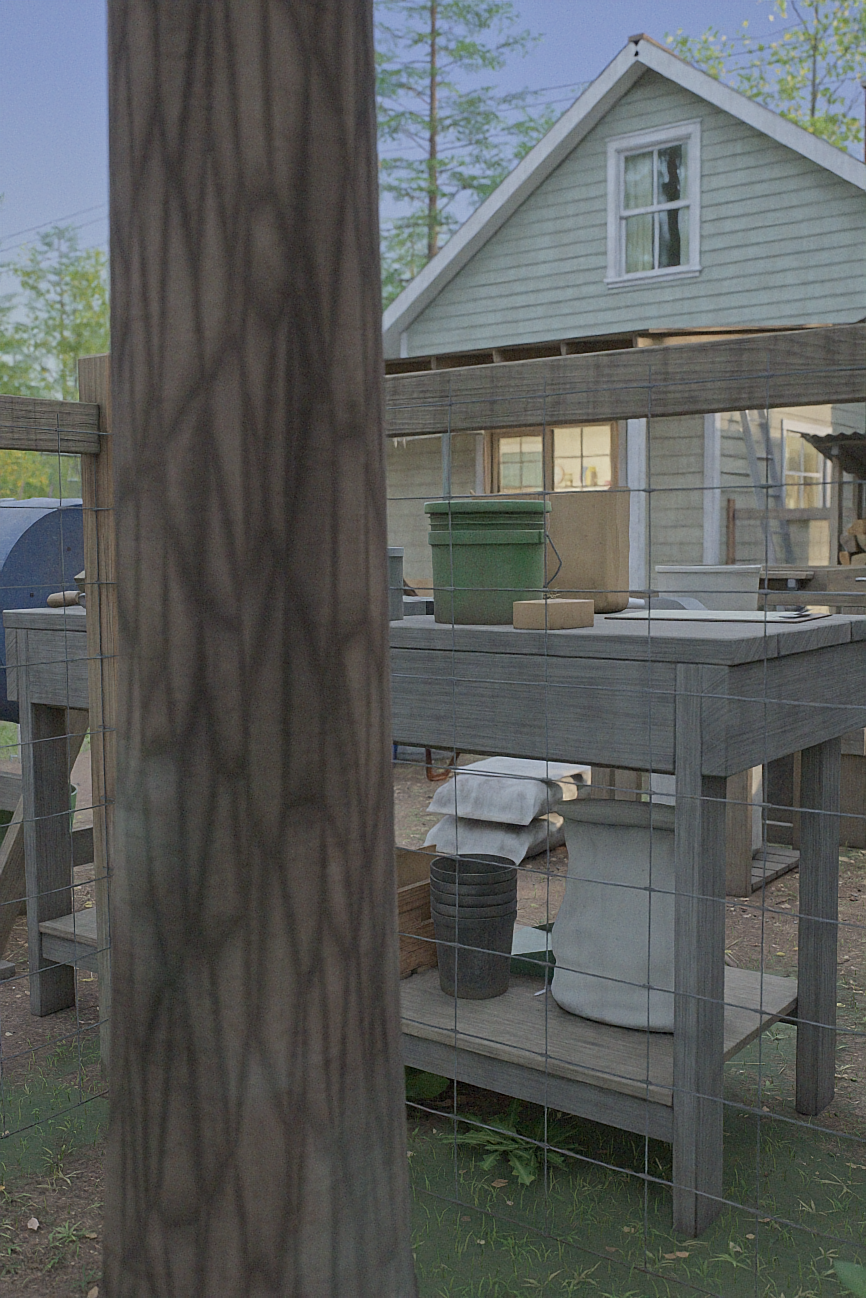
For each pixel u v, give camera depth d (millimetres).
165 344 994
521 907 3420
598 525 2290
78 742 3074
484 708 1927
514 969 2294
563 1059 1912
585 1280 1672
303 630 1018
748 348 1536
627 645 1775
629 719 1782
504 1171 1977
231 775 1014
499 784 3961
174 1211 1042
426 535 11328
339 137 1009
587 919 2047
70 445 2161
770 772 4357
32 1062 2418
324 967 1037
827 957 2163
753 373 1535
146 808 1032
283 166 982
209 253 979
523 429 10634
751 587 3670
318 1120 1038
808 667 1927
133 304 1012
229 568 1000
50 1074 2362
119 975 1069
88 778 5384
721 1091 1828
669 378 1600
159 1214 1045
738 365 1545
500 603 2013
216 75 969
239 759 1012
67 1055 2450
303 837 1026
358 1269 1076
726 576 3623
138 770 1034
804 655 1911
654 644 1751
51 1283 1690
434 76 44309
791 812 4353
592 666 1811
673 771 1750
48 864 2646
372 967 1092
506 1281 1682
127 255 1017
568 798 4035
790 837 3916
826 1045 2179
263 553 1001
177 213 983
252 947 1017
